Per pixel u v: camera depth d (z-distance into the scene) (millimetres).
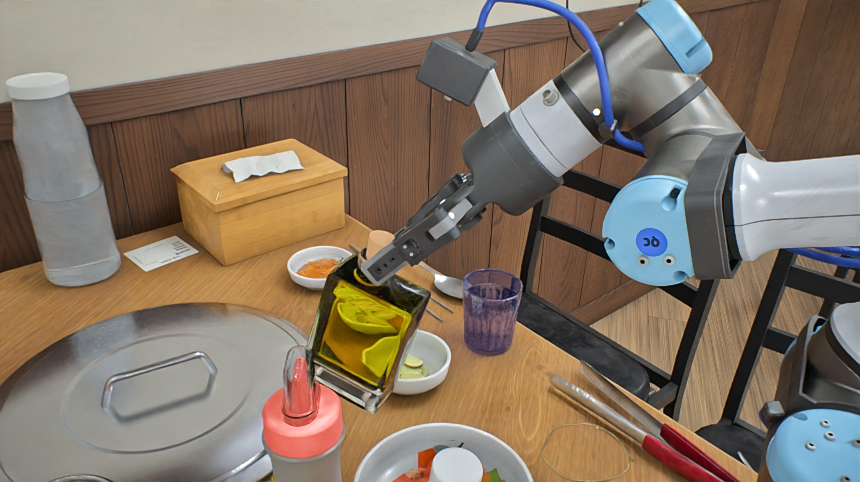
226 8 1032
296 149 1076
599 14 1591
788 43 2285
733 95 2177
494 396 754
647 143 503
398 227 1443
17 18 868
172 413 701
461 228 554
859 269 1705
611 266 2092
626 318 2177
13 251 972
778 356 2027
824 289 1058
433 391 758
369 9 1193
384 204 1393
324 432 506
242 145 1138
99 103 964
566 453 684
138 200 1060
